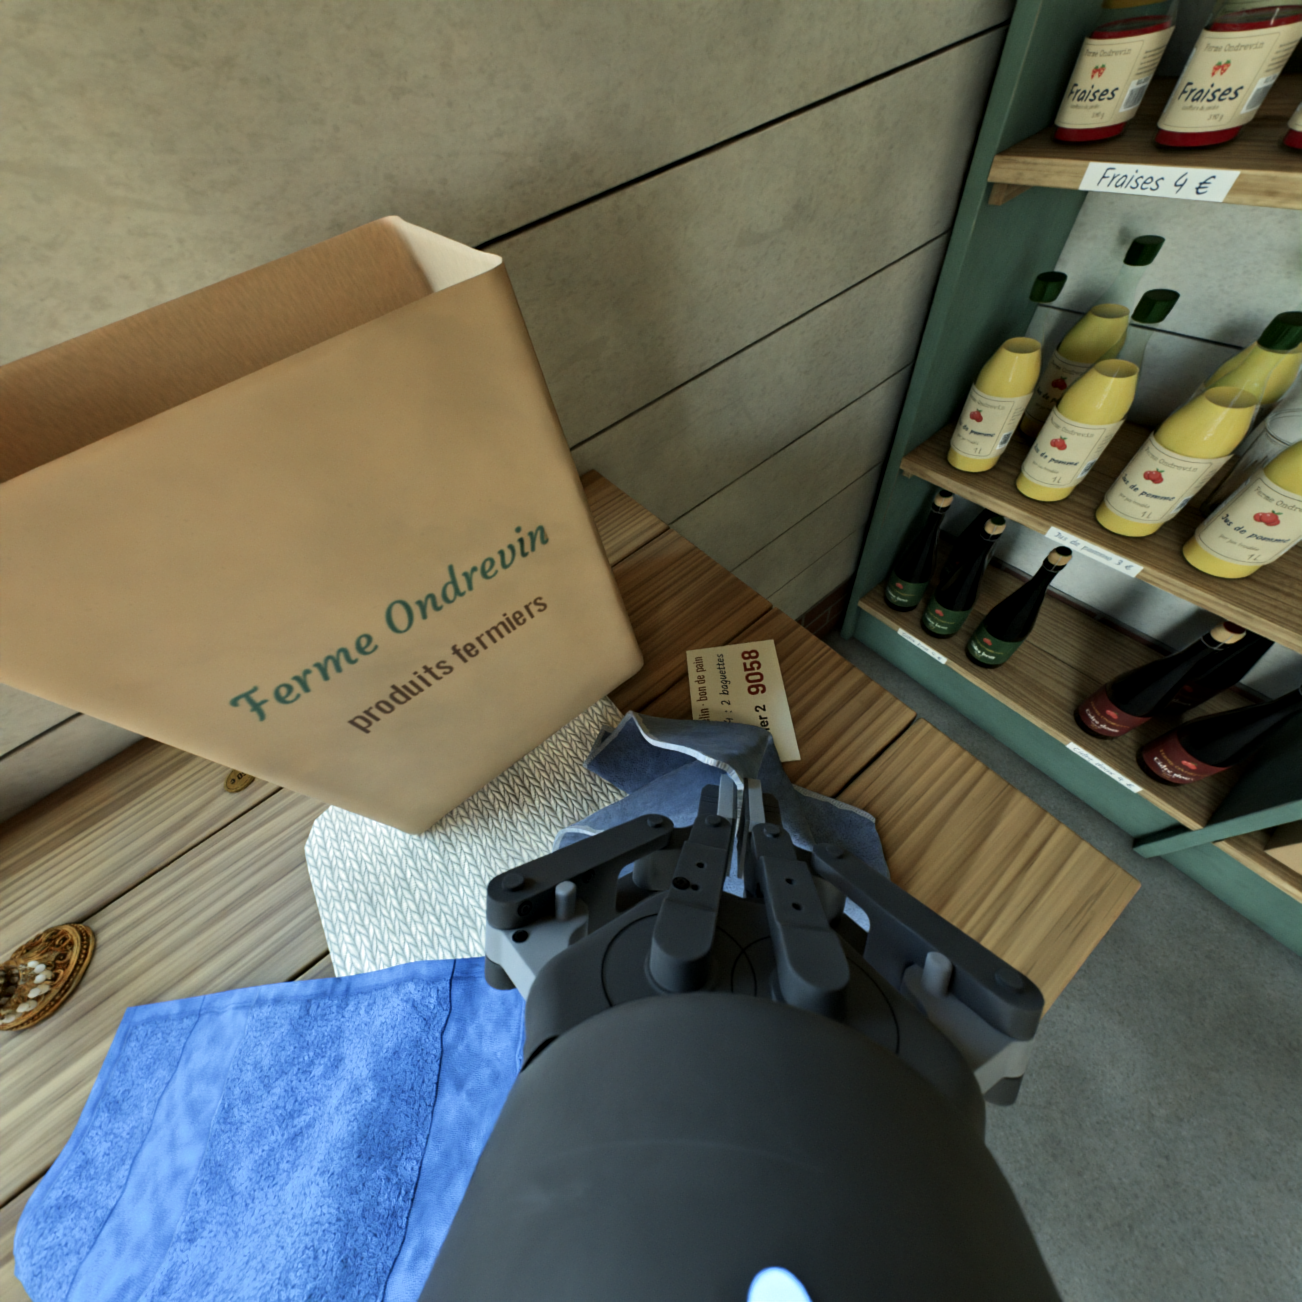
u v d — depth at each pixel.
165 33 0.230
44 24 0.212
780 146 0.447
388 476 0.175
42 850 0.366
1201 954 0.895
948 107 0.537
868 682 0.337
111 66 0.227
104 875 0.346
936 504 0.945
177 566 0.153
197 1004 0.284
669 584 0.418
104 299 0.266
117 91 0.232
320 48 0.260
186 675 0.174
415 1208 0.211
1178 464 0.603
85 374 0.194
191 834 0.353
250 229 0.283
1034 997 0.095
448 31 0.284
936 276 0.709
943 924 0.114
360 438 0.162
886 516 1.004
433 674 0.245
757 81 0.402
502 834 0.314
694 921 0.097
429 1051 0.246
